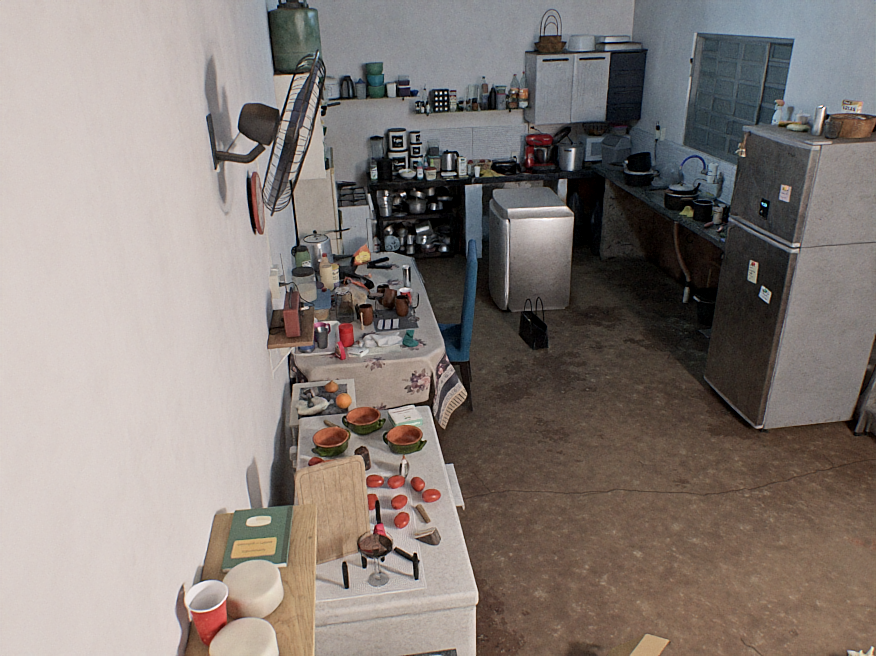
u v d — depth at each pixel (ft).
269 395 9.832
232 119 8.568
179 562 4.542
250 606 4.602
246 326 8.260
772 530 12.222
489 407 16.197
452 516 8.209
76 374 3.138
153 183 4.703
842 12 14.662
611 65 23.812
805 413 14.742
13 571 2.442
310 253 16.926
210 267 6.404
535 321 19.383
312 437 9.802
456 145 25.710
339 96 23.961
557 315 20.826
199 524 5.161
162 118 5.101
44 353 2.833
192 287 5.601
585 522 12.542
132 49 4.477
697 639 10.193
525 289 20.776
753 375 14.603
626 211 24.210
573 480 13.648
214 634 4.441
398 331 13.843
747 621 10.461
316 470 7.052
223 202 7.405
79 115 3.449
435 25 23.910
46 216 2.965
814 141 12.293
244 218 8.867
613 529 12.356
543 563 11.655
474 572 11.514
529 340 19.013
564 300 21.019
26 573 2.532
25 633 2.488
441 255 25.775
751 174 14.041
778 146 13.095
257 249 9.896
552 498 13.172
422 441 9.428
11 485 2.479
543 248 20.262
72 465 3.011
